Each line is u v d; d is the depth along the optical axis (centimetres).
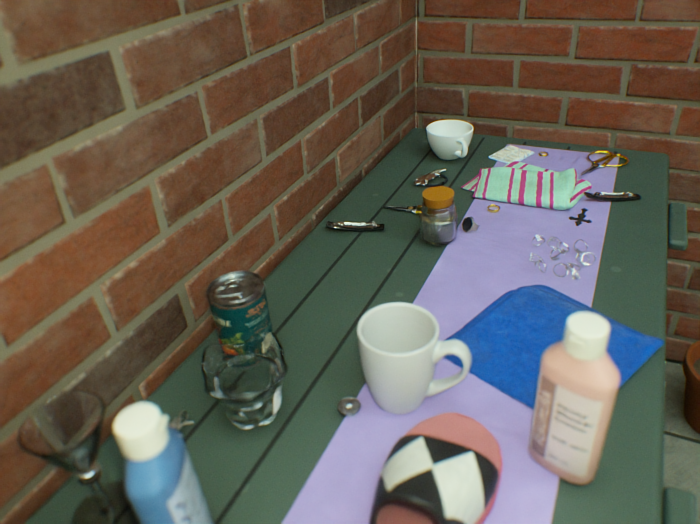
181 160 68.7
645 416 59.3
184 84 66.3
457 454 49.7
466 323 73.4
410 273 83.7
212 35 69.0
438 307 76.5
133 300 65.4
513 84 128.7
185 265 72.6
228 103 74.6
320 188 103.1
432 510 42.9
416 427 56.6
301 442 59.3
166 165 66.6
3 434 53.7
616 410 60.2
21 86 48.6
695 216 126.4
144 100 61.2
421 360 55.6
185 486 43.9
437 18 128.2
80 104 54.3
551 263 83.4
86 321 60.0
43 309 54.9
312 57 91.5
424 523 48.5
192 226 72.4
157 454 41.0
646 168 107.7
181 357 75.6
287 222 94.4
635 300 75.2
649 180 103.5
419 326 61.6
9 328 51.9
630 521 49.9
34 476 57.7
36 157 51.4
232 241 81.6
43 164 52.1
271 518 52.4
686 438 128.0
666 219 92.4
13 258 51.2
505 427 59.2
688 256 131.8
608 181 104.0
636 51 114.5
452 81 134.2
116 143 59.0
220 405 64.4
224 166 76.3
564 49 120.1
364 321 59.7
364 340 56.7
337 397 64.3
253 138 81.2
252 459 57.9
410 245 90.0
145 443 39.9
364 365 58.4
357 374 67.1
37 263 53.3
